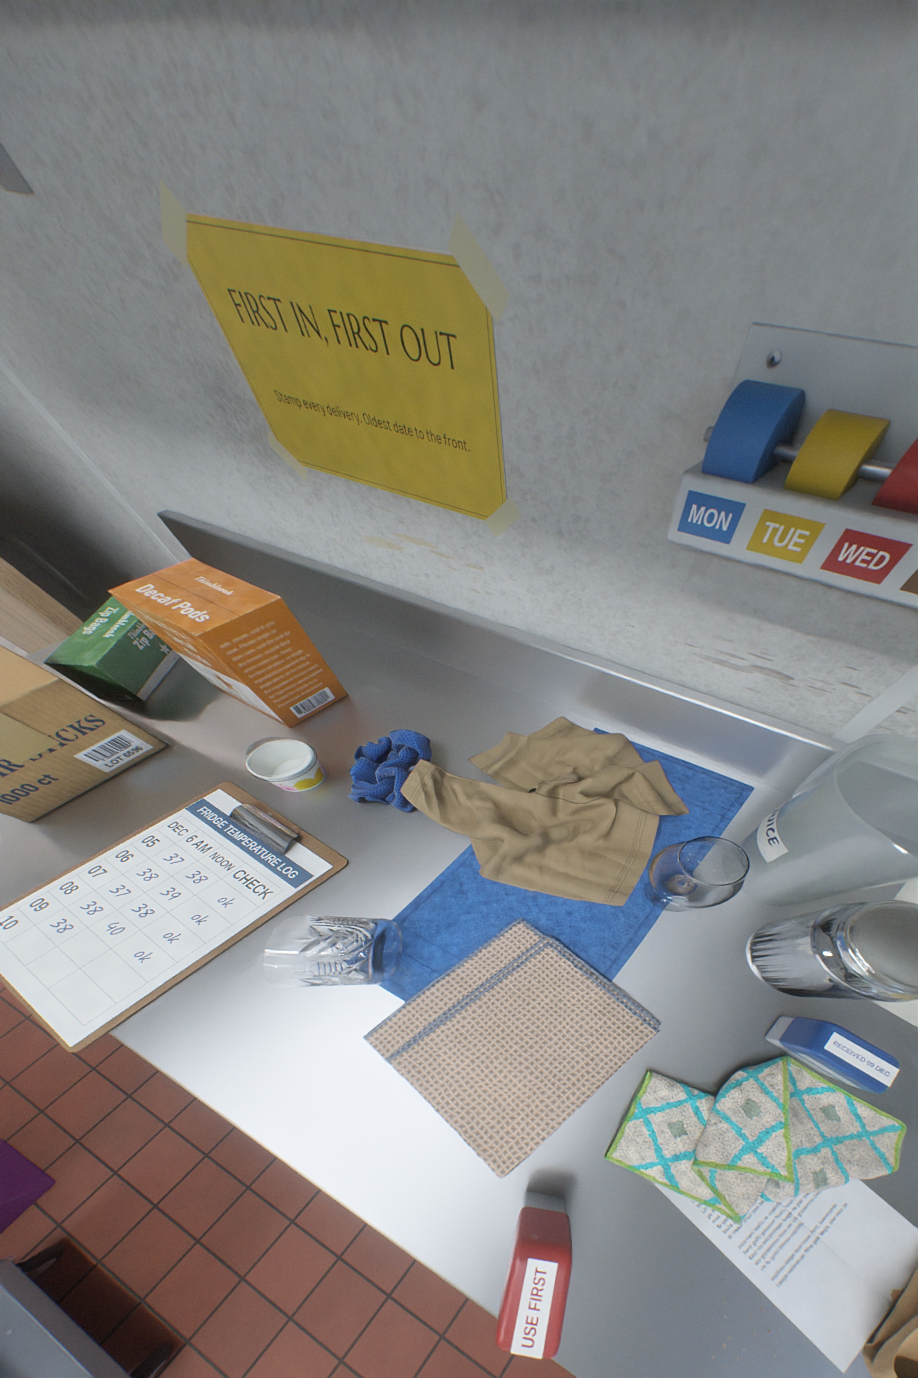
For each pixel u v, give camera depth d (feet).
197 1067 1.205
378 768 1.588
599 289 0.800
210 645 1.382
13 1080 3.626
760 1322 0.974
